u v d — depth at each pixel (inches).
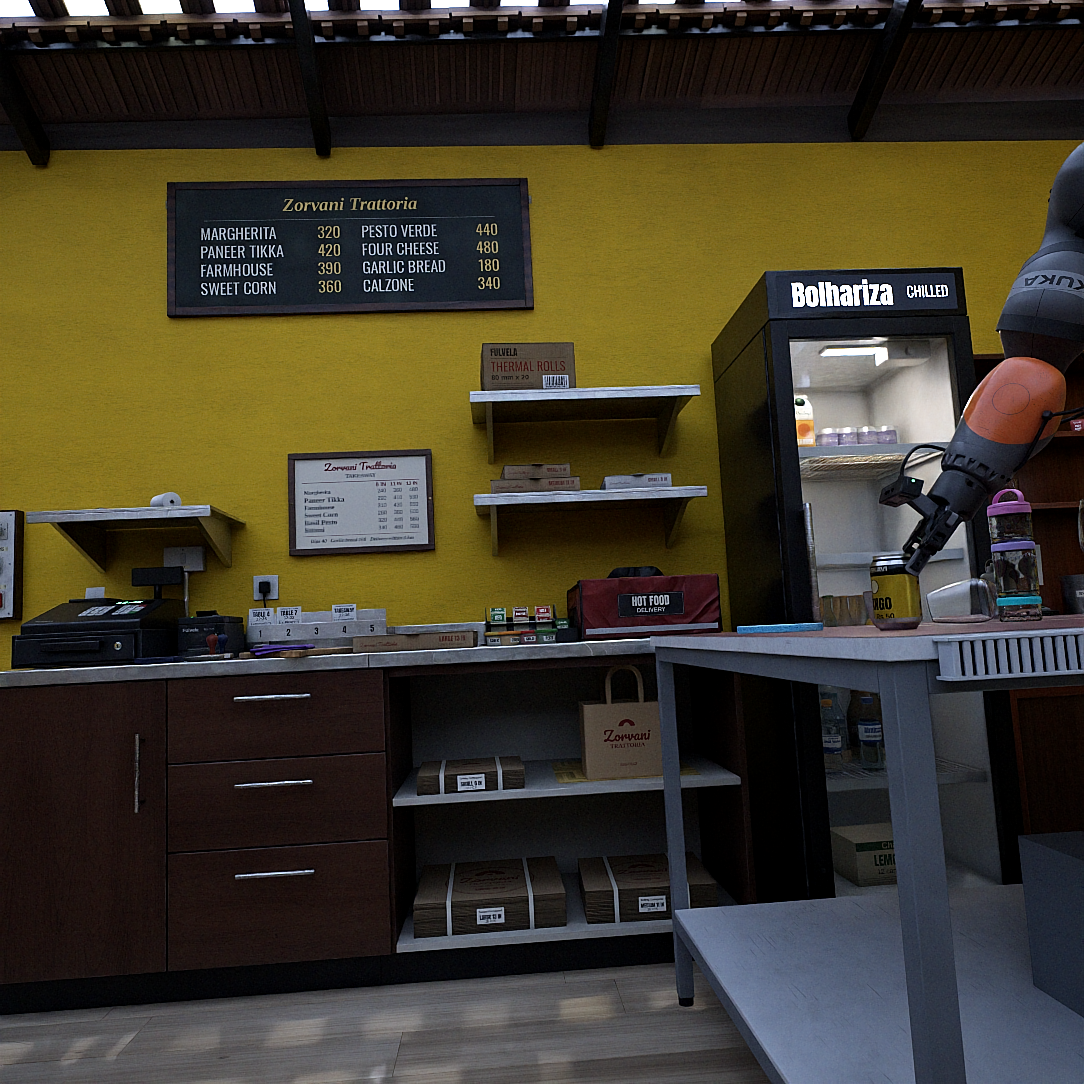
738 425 106.46
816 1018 56.87
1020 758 97.78
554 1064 69.87
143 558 110.93
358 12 107.49
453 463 115.00
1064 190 50.25
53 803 84.84
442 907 88.48
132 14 105.70
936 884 33.35
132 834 85.00
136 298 114.69
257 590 111.08
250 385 114.38
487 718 110.43
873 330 93.83
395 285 116.39
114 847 84.75
